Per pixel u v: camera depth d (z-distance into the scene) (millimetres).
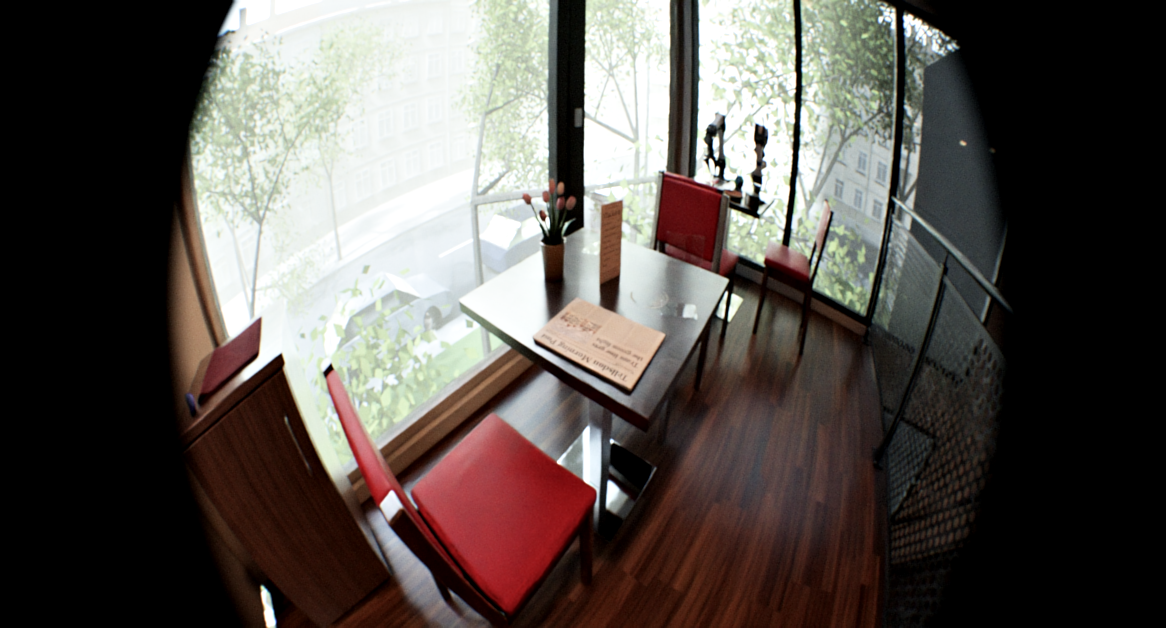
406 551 1053
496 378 1816
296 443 518
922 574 428
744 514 1243
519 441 962
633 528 1254
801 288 1960
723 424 1668
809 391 1796
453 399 1627
